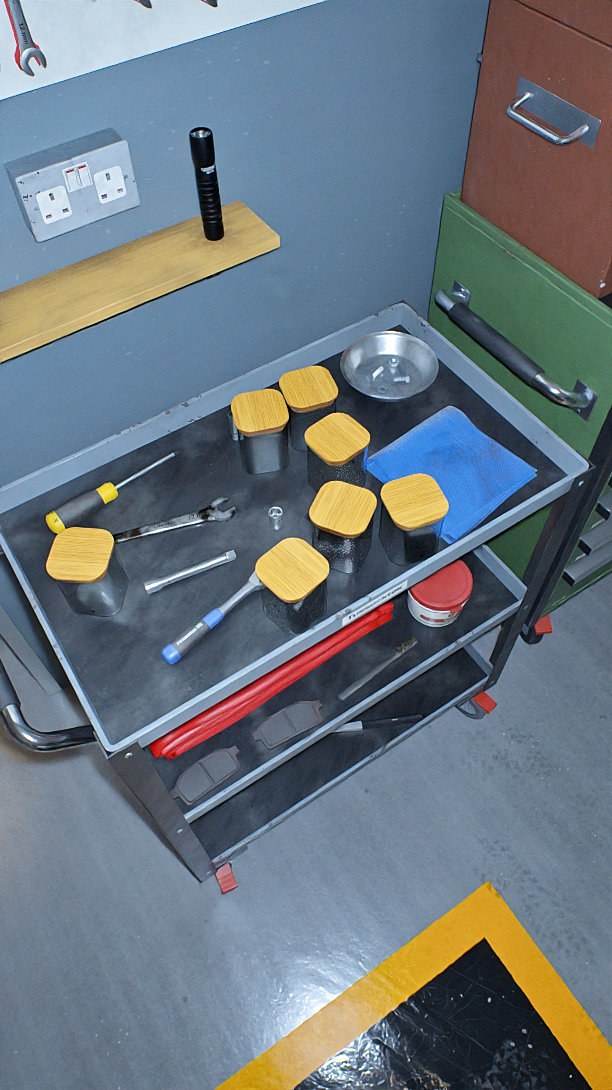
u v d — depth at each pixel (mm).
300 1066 1362
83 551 898
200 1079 1354
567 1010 1398
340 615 904
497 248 1184
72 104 887
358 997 1421
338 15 992
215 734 1228
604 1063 1350
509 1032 1382
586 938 1465
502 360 1184
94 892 1538
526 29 967
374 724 1551
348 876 1542
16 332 954
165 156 999
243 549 1008
